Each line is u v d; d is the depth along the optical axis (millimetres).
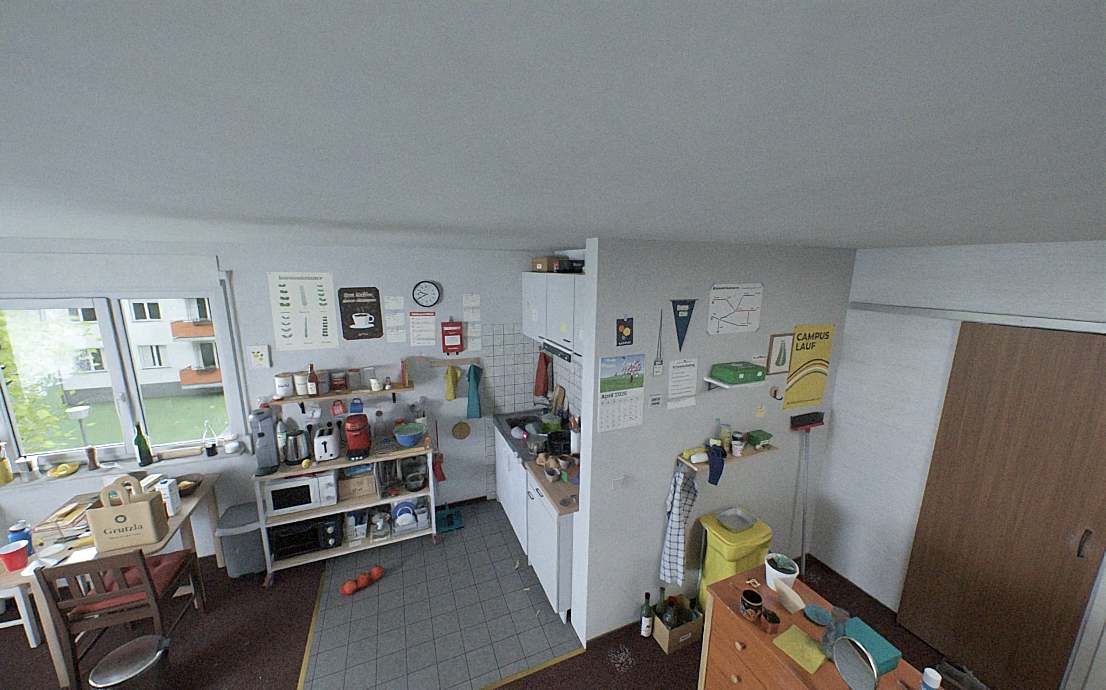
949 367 2272
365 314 3161
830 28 234
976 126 391
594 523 2239
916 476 2453
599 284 1962
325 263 2990
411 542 3298
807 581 2929
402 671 2250
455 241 2328
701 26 234
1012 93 318
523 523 3035
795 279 2501
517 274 3589
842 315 2753
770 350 2513
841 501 2885
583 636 2402
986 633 2172
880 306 2533
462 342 3474
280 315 2939
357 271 3083
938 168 553
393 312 3241
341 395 2989
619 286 2009
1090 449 1803
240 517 2885
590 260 1998
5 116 391
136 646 2044
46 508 2633
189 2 217
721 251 2225
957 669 2243
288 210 1056
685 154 497
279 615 2601
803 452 2877
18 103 358
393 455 3013
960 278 2203
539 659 2327
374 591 2799
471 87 317
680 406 2318
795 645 1581
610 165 555
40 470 2629
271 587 2825
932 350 2339
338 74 297
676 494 2373
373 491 3120
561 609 2528
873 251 2588
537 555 2792
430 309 3350
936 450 2321
